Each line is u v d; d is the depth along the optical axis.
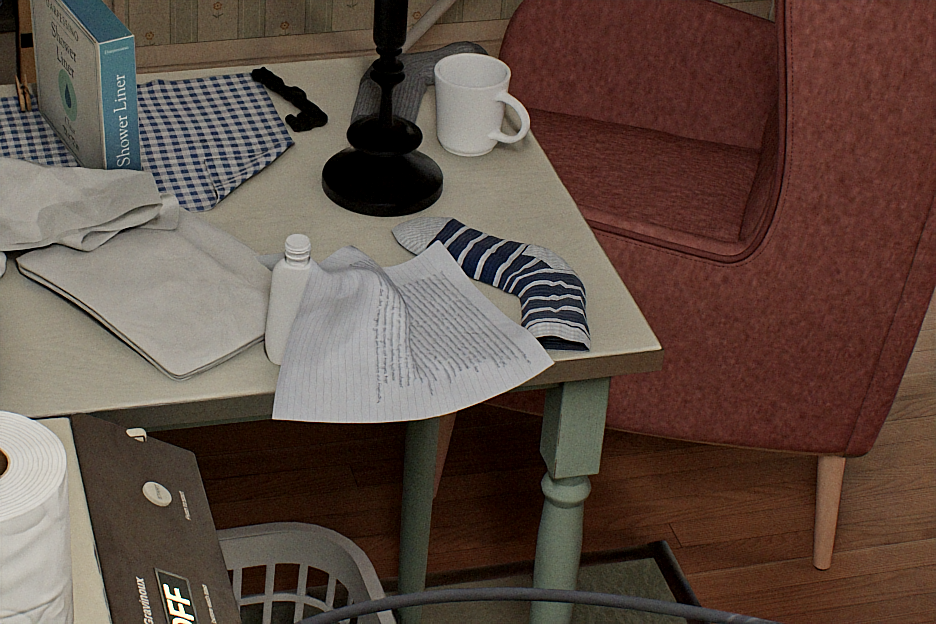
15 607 1.356
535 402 3.096
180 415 2.037
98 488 1.787
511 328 2.130
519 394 3.095
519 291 2.181
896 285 2.802
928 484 3.333
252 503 3.276
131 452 1.862
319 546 2.822
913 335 2.857
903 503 3.293
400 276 2.212
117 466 1.830
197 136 2.451
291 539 2.829
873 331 2.855
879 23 2.584
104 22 2.263
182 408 2.033
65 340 2.107
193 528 1.812
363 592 2.742
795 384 2.946
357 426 3.445
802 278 2.815
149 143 2.435
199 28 4.143
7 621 1.359
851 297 2.822
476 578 3.135
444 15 4.235
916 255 2.772
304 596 2.859
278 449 3.391
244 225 2.292
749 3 4.354
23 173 2.264
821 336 2.874
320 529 2.826
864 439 3.005
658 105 3.464
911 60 2.602
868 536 3.225
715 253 2.821
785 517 3.262
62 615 1.397
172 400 2.029
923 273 2.787
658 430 3.066
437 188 2.335
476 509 3.272
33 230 2.222
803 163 2.710
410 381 2.060
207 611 1.718
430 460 2.863
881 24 2.584
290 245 2.010
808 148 2.695
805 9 2.593
